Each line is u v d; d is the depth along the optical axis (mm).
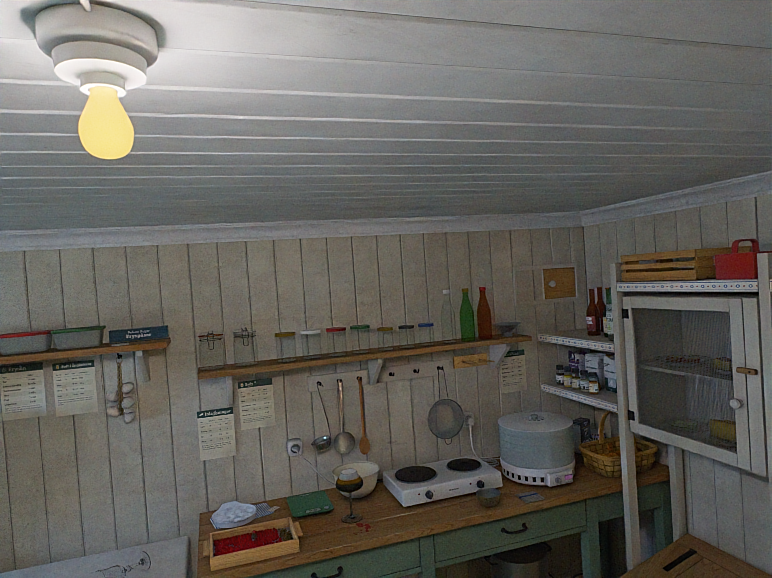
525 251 2786
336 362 2283
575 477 2396
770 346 1640
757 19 642
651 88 875
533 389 2802
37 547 2108
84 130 539
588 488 2268
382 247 2546
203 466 2300
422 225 2584
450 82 784
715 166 1683
